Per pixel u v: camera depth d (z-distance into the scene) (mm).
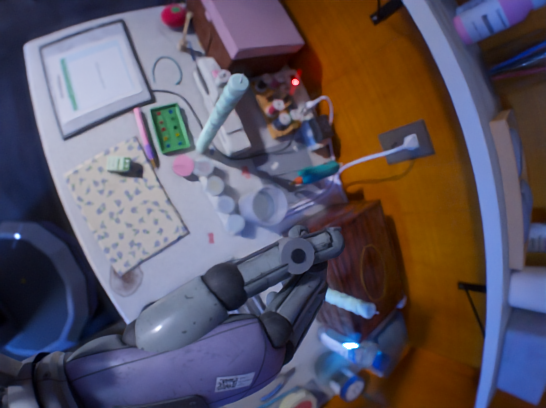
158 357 71
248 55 384
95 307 816
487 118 157
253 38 366
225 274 91
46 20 730
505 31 175
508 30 171
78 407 51
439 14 134
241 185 478
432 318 521
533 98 187
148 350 72
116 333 821
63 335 617
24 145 742
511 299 183
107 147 361
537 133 201
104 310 899
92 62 333
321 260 108
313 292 112
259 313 475
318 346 548
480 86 162
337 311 431
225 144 450
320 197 567
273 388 484
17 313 535
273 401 475
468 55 159
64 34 303
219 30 359
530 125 206
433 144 363
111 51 349
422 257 488
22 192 740
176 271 410
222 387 75
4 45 627
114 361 66
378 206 439
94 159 347
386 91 392
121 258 365
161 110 403
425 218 444
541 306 149
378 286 428
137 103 381
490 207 157
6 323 485
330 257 109
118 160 354
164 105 401
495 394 323
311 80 535
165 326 76
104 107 351
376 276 425
